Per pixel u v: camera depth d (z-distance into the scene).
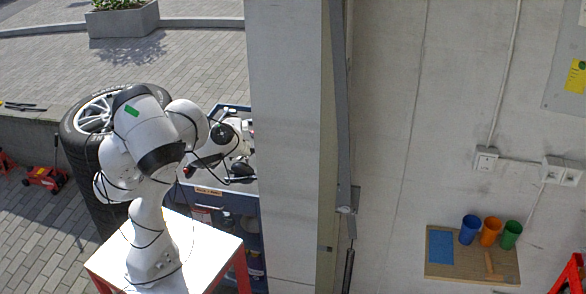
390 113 1.222
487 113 1.131
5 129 2.946
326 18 0.875
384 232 1.520
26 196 2.821
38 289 2.124
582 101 0.992
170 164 0.847
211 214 1.881
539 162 1.167
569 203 1.219
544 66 0.987
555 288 1.117
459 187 1.312
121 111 0.841
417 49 1.083
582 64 0.917
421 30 1.043
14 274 2.198
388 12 1.041
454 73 1.089
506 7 0.930
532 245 1.374
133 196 1.123
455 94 1.126
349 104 1.235
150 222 1.195
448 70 1.089
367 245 1.583
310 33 0.958
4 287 2.106
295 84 1.052
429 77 1.119
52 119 2.672
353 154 1.348
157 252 1.248
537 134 1.116
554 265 1.404
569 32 0.894
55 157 2.692
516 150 1.171
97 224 2.103
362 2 1.044
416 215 1.432
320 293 1.478
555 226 1.293
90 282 2.202
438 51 1.066
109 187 1.054
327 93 0.987
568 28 0.889
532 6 0.902
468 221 1.347
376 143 1.300
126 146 0.862
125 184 0.968
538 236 1.342
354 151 1.339
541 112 1.070
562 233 1.302
